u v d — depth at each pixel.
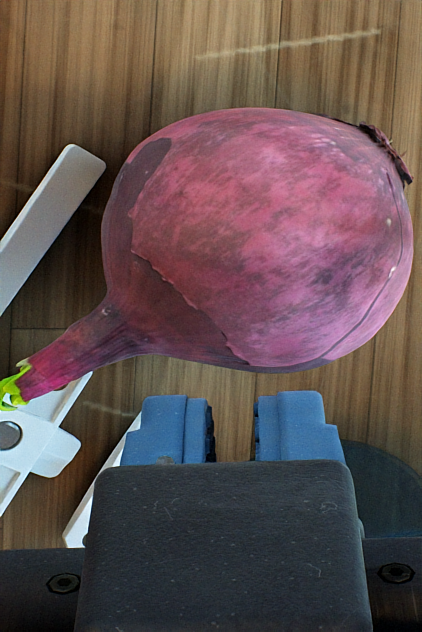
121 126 0.367
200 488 0.177
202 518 0.172
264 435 0.237
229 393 0.385
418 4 0.383
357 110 0.383
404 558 0.195
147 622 0.155
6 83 0.357
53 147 0.363
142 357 0.377
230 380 0.385
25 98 0.359
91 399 0.375
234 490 0.177
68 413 0.374
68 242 0.367
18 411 0.353
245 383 0.386
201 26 0.368
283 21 0.374
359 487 0.399
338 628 0.154
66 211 0.361
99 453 0.378
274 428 0.239
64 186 0.360
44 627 0.185
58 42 0.359
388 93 0.385
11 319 0.366
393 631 0.184
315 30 0.377
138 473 0.181
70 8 0.359
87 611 0.157
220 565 0.163
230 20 0.370
